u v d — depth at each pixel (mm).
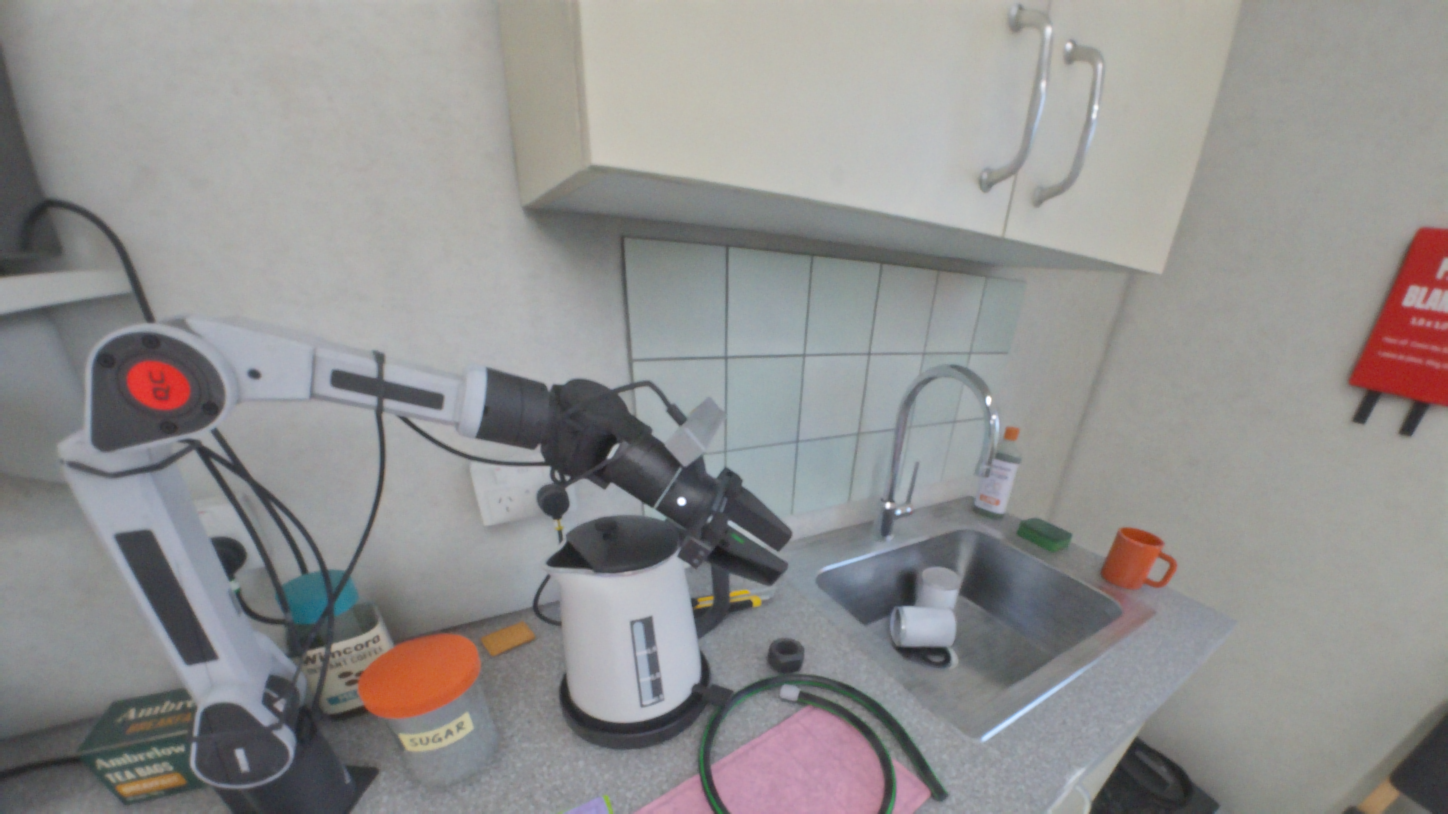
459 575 654
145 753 397
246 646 349
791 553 919
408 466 565
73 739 456
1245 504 1113
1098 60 416
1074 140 492
